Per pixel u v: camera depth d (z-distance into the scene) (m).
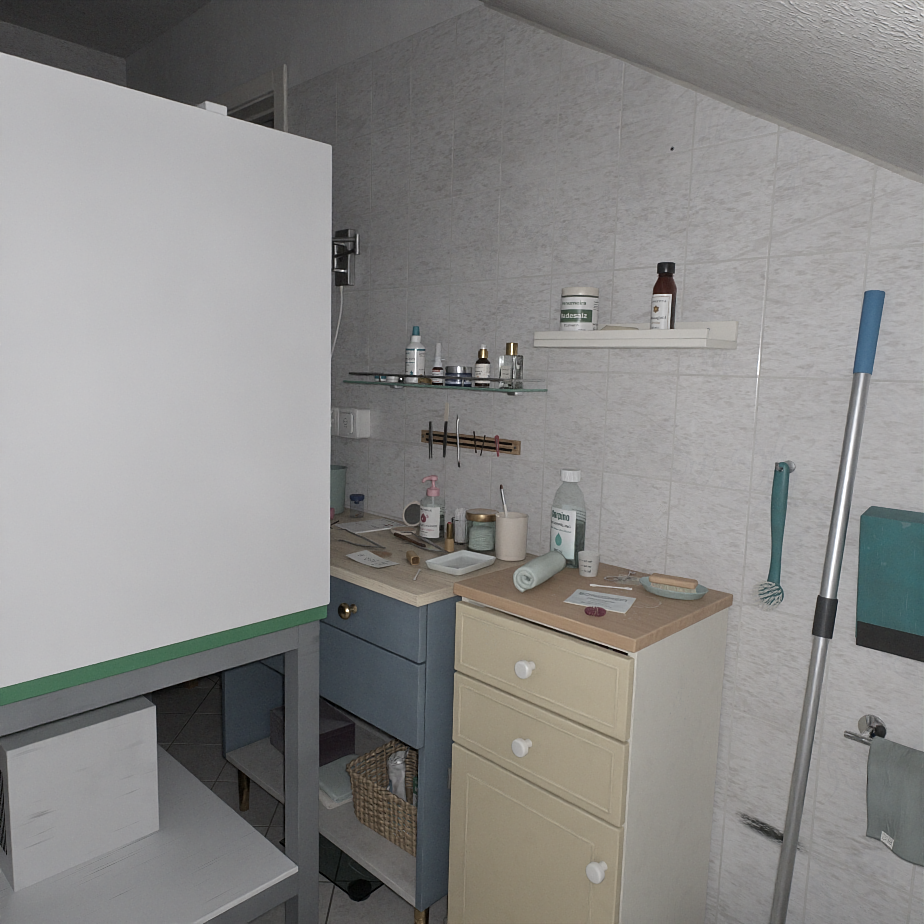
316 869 1.472
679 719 1.237
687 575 1.393
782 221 1.225
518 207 1.611
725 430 1.320
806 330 1.211
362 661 1.485
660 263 1.305
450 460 1.816
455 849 1.399
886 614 1.113
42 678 1.056
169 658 1.190
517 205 1.612
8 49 2.671
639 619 1.177
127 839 1.490
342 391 2.102
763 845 1.327
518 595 1.284
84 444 1.056
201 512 1.196
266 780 1.850
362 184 1.974
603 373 1.490
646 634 1.113
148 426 1.119
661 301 1.304
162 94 2.753
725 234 1.294
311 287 1.298
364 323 2.011
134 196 1.068
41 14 2.589
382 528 1.849
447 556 1.562
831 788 1.237
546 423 1.600
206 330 1.168
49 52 2.764
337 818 1.703
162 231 1.102
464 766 1.365
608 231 1.458
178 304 1.131
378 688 1.455
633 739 1.129
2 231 0.956
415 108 1.812
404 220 1.869
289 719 1.423
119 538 1.106
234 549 1.246
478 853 1.353
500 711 1.290
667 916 1.289
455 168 1.733
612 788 1.135
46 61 2.761
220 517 1.221
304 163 1.261
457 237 1.745
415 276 1.856
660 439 1.412
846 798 1.221
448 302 1.781
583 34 1.314
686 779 1.283
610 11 0.880
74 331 1.030
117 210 1.053
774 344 1.249
